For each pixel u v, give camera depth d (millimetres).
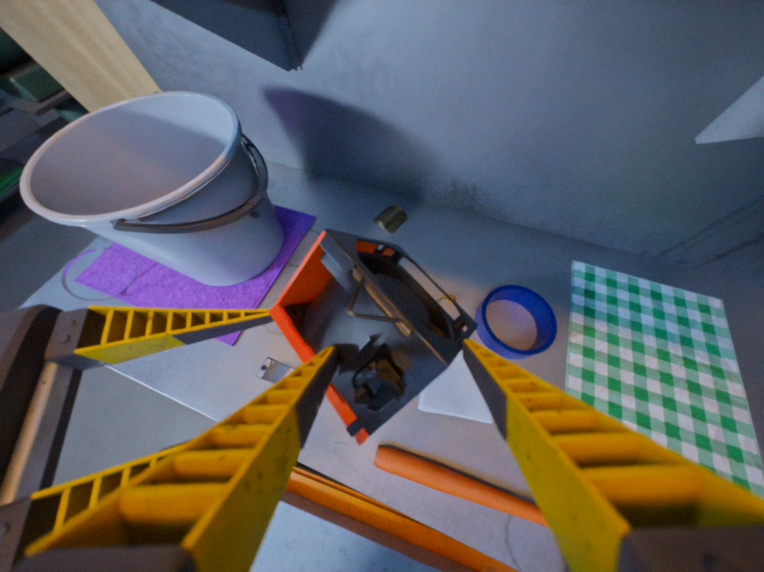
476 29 327
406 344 108
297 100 508
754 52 267
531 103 374
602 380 423
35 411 115
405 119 462
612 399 410
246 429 67
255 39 374
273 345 463
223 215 358
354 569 783
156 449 1152
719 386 415
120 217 289
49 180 344
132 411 1227
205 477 59
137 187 458
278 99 522
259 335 472
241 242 432
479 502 332
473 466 373
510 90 370
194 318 148
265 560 796
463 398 412
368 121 492
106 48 595
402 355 110
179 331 139
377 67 406
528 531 339
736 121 291
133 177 450
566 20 294
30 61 820
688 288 498
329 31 387
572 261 532
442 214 600
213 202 350
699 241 461
